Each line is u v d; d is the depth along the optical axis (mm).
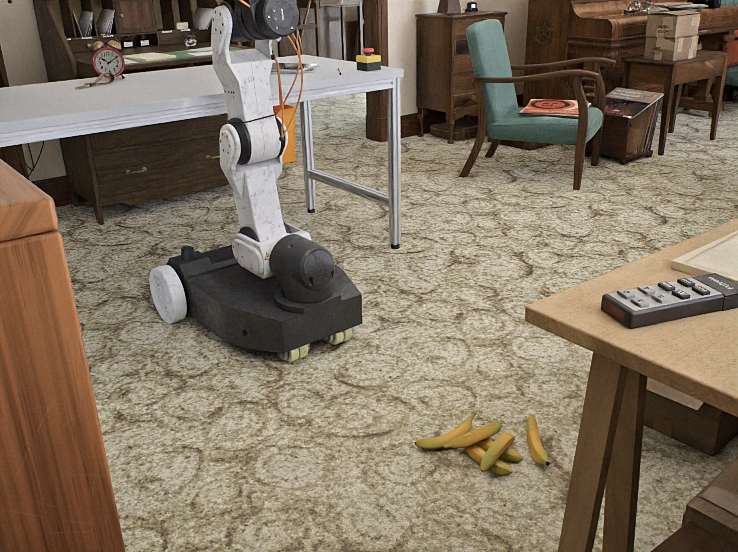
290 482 1746
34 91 2548
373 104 4926
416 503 1668
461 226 3379
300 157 4640
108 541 443
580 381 2128
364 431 1928
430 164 4407
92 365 2280
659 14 4300
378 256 3061
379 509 1653
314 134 5246
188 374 2217
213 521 1630
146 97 2377
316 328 2240
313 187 3566
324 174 3451
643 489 1694
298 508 1662
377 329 2457
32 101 2358
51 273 373
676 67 4278
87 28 3463
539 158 4477
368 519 1624
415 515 1632
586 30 4497
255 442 1895
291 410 2026
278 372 2215
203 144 3710
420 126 5101
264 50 2239
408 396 2077
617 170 4189
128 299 2725
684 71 4349
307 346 2261
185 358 2307
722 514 1282
